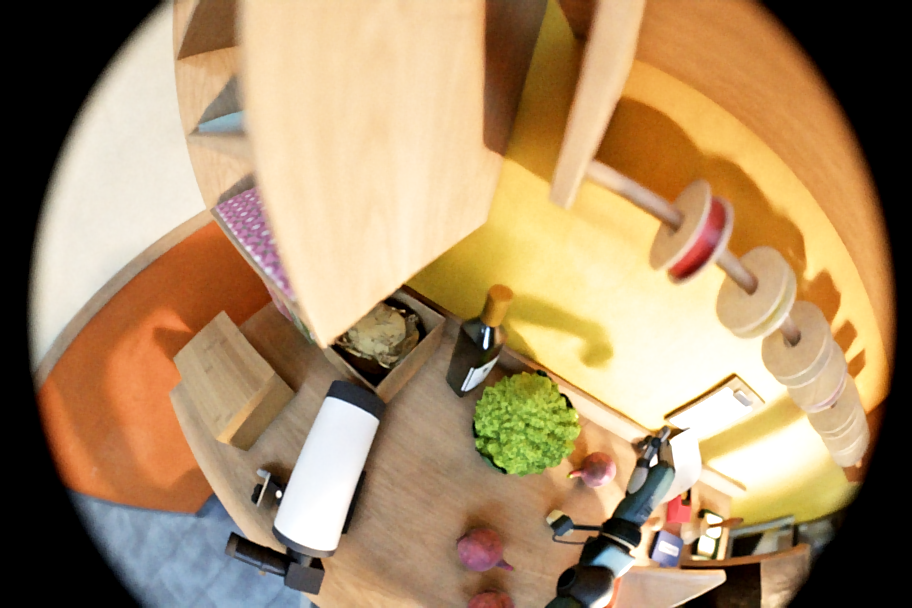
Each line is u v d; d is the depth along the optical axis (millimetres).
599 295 330
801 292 120
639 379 369
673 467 217
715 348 249
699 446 355
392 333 412
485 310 318
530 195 298
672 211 140
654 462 386
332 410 316
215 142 96
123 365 238
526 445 312
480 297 467
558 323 403
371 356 402
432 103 129
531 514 341
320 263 134
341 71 69
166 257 312
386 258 194
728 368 246
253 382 307
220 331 341
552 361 466
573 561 280
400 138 129
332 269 146
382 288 212
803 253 102
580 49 146
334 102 79
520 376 407
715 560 168
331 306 163
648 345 323
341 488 262
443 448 403
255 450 310
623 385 398
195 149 181
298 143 79
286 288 179
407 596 219
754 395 218
